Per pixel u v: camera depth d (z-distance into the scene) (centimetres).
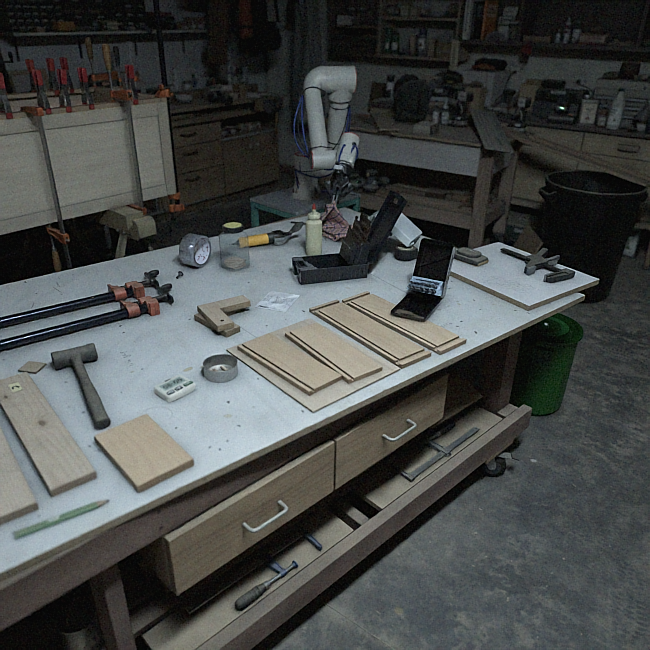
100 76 317.9
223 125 529.4
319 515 174.7
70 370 150.4
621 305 360.6
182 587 124.5
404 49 490.4
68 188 264.0
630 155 385.8
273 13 574.6
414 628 169.8
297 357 154.1
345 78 263.9
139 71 492.5
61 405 137.2
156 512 114.1
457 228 484.3
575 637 168.1
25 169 247.6
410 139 393.6
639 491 220.0
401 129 405.9
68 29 412.1
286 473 135.5
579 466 231.7
